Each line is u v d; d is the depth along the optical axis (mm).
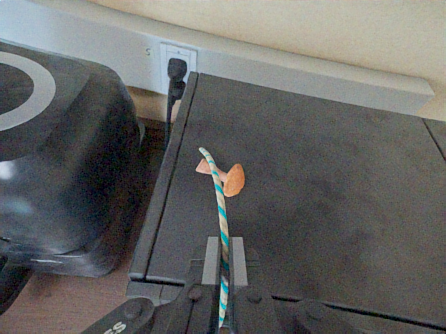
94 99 323
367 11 461
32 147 259
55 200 263
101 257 381
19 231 271
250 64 494
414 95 523
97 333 70
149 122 712
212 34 508
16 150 254
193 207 263
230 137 330
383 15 465
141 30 468
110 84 349
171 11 486
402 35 490
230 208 270
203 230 251
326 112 398
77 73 331
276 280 237
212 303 82
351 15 467
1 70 309
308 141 353
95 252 355
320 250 262
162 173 280
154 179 611
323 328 73
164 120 728
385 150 370
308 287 239
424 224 306
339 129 380
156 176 617
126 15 486
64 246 323
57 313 436
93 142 299
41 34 491
